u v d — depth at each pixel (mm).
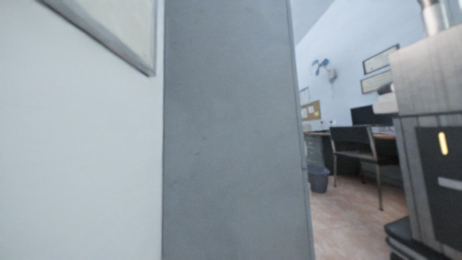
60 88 113
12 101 87
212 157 299
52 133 106
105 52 158
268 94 332
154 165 256
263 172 310
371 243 684
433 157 436
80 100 128
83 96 131
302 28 2453
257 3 357
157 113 275
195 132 301
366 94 1559
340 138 1274
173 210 278
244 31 343
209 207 287
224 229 286
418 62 471
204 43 326
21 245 88
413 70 483
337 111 1966
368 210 951
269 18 356
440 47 426
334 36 1970
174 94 304
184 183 286
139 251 204
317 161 1688
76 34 127
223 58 328
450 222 408
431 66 444
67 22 120
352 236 732
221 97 317
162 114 298
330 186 1358
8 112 85
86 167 131
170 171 285
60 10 111
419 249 462
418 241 473
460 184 390
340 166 1614
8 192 84
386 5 1341
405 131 498
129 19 185
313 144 1753
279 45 351
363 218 871
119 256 167
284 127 328
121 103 179
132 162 196
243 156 308
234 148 307
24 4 94
